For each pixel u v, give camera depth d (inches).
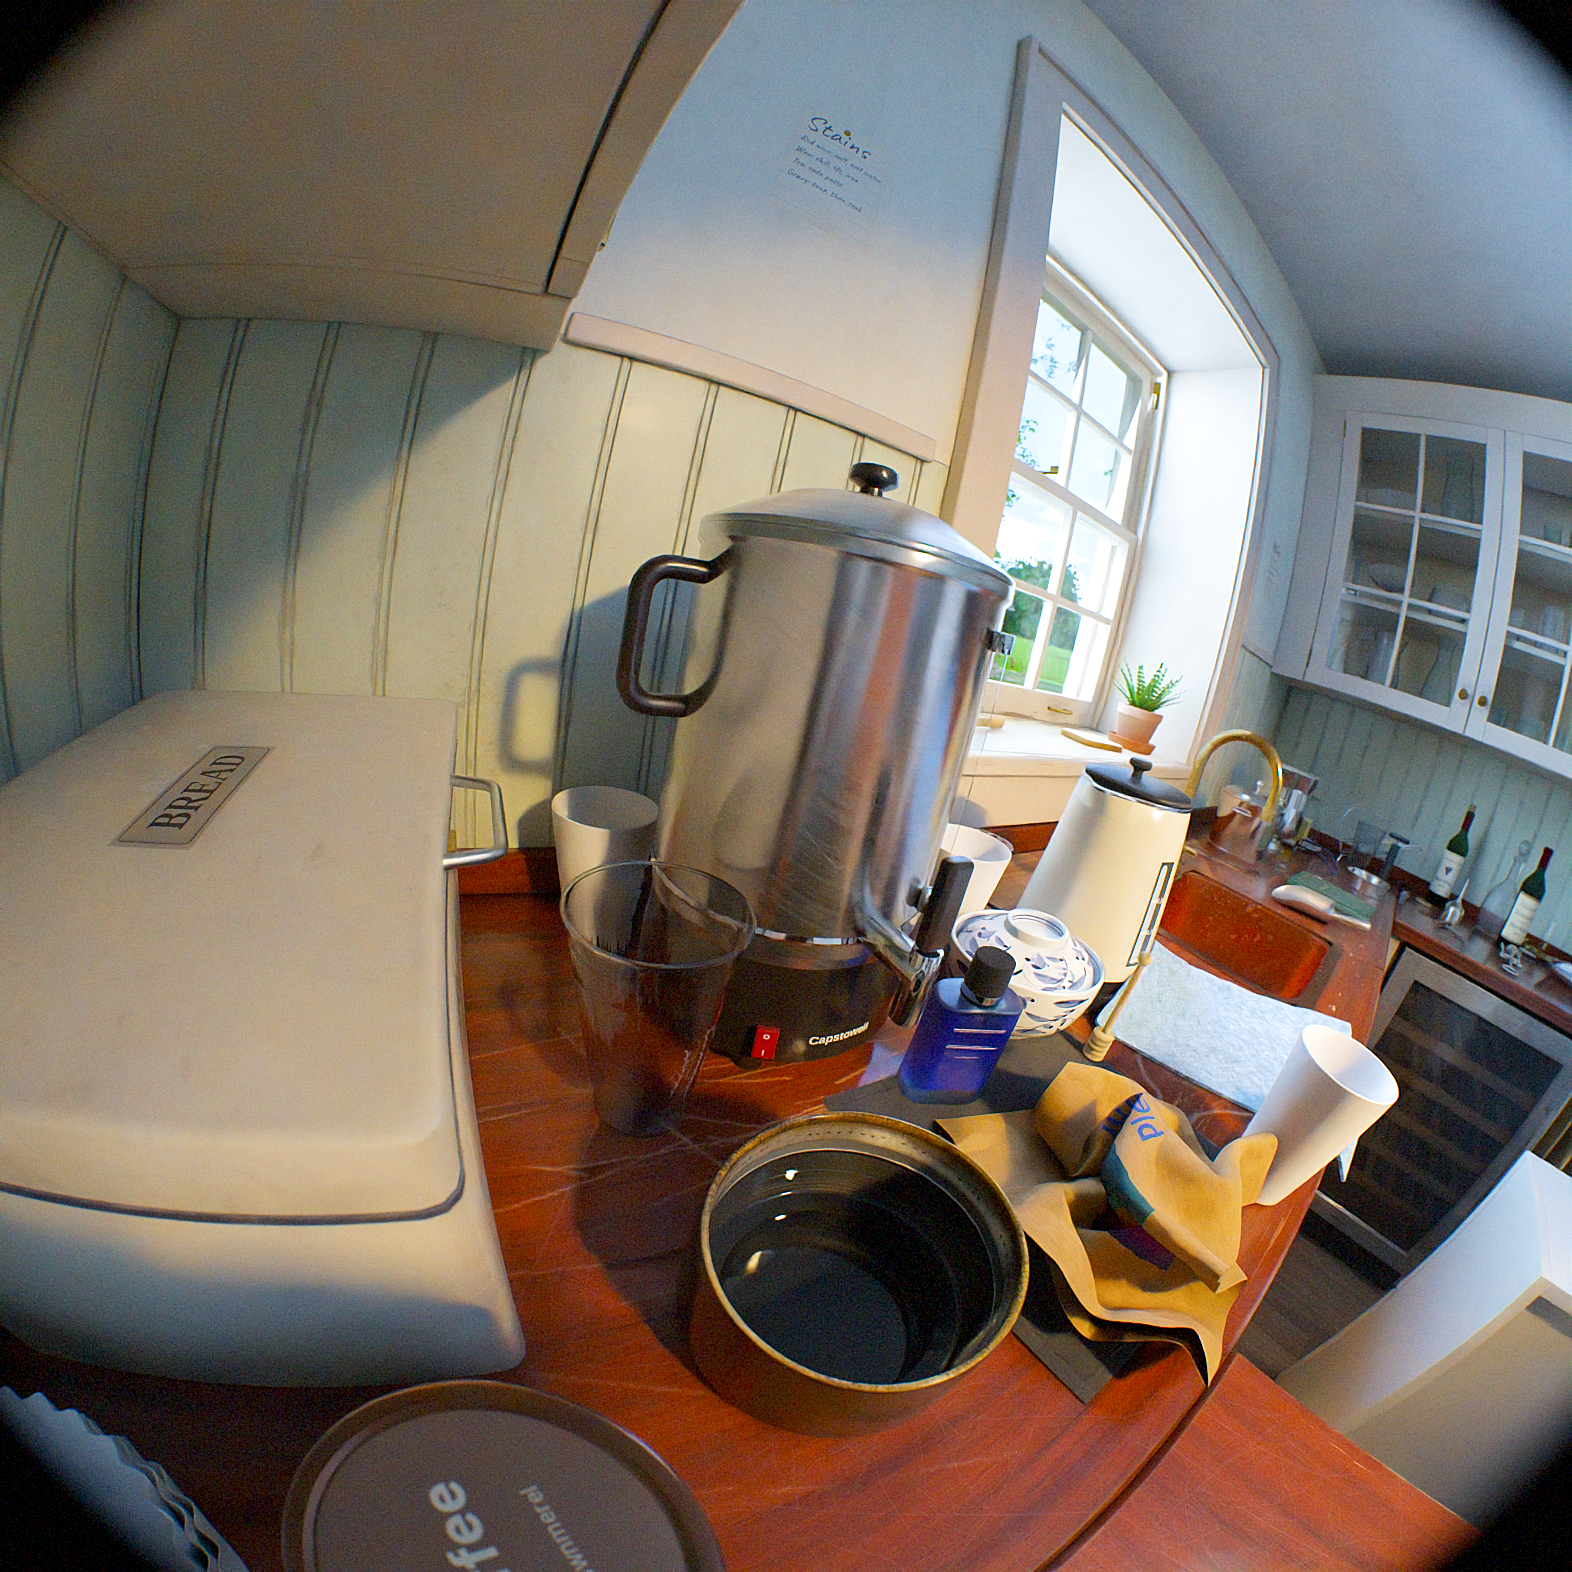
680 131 12.77
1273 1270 7.98
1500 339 21.21
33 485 4.63
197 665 12.09
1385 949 27.98
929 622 11.06
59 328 3.53
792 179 15.30
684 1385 6.10
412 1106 3.88
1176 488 46.64
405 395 12.96
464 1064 9.25
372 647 15.18
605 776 20.83
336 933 5.56
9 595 4.69
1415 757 46.67
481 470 15.08
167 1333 2.22
